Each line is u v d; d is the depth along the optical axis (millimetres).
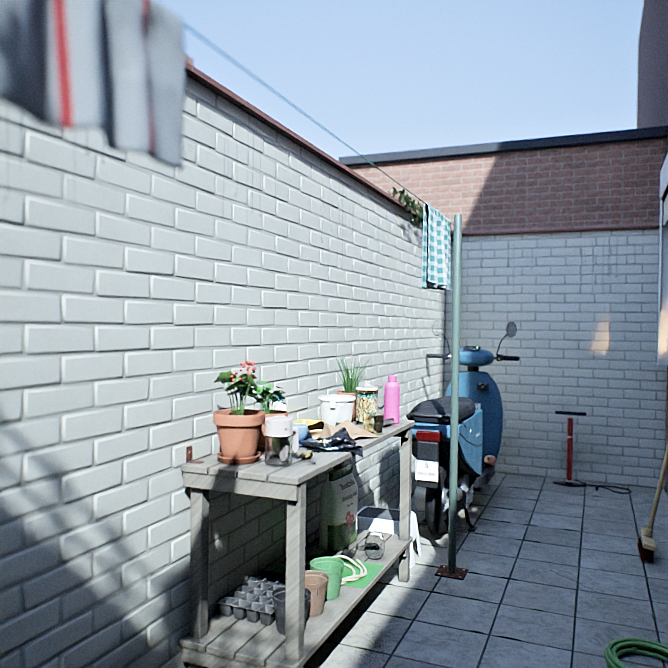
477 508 4288
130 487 1821
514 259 5307
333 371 3216
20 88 724
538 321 5241
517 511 4232
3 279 1422
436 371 5272
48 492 1550
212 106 2174
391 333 4102
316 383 3017
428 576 3102
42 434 1529
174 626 2026
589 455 5098
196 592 2041
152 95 974
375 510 3433
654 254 4911
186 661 2030
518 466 5311
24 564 1488
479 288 5419
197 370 2121
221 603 2189
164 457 1963
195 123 2080
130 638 1838
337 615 2222
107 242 1722
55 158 1549
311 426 2530
